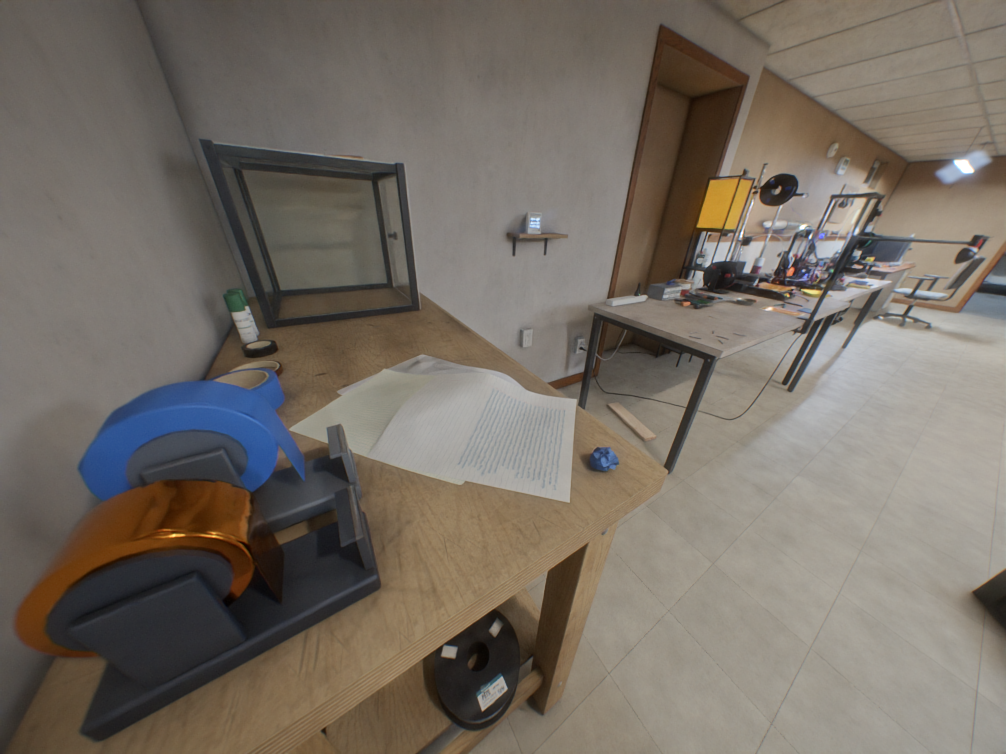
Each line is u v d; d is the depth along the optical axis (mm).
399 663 239
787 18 1759
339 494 274
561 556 327
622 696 843
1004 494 1561
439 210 1351
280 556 257
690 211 2486
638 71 1592
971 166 3819
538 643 702
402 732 629
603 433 475
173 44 817
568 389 2334
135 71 643
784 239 3428
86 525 172
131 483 236
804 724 810
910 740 792
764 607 1054
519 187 1506
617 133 1681
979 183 4713
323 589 247
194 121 889
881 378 2731
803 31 1869
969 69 2206
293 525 318
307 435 442
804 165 3282
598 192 1778
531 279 1780
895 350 3390
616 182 1819
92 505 291
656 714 815
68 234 348
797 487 1547
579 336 2227
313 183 1087
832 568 1185
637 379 2526
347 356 683
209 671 206
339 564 265
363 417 483
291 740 205
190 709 200
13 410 244
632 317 1561
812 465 1695
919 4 1605
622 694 847
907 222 5354
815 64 2239
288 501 319
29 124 333
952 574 1183
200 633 194
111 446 223
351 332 815
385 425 456
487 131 1322
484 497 359
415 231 1334
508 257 1637
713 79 1979
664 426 1962
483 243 1527
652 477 397
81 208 379
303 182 1072
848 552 1246
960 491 1567
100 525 170
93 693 205
